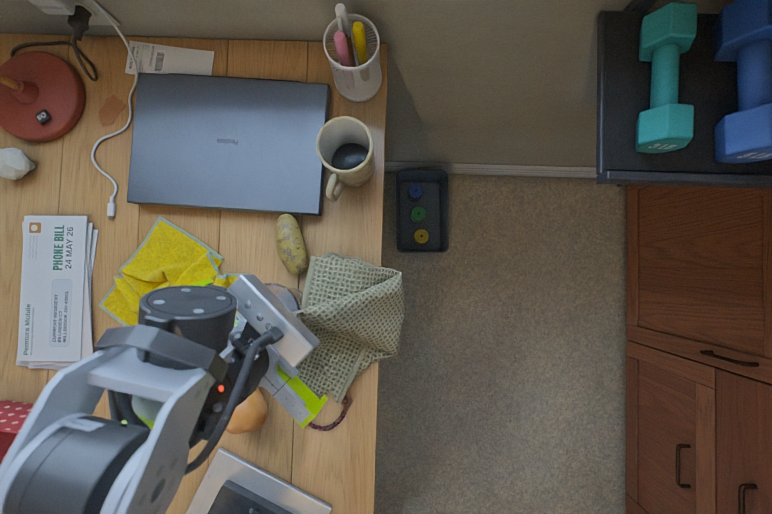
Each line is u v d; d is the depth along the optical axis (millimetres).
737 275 838
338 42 452
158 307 224
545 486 1285
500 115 846
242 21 542
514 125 902
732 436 832
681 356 998
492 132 952
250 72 579
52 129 560
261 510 530
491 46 585
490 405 1297
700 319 935
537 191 1325
